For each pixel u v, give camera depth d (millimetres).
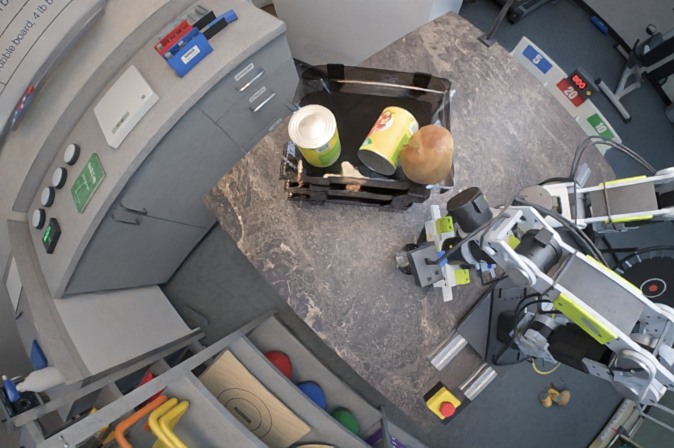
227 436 513
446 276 430
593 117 954
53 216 581
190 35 537
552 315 1424
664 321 139
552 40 1643
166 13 609
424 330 587
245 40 632
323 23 1003
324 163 416
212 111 758
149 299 1174
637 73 1271
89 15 372
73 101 544
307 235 605
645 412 1250
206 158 921
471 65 654
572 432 1333
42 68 350
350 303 592
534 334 381
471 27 672
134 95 576
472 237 319
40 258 566
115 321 851
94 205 585
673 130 1605
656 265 883
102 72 576
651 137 1577
